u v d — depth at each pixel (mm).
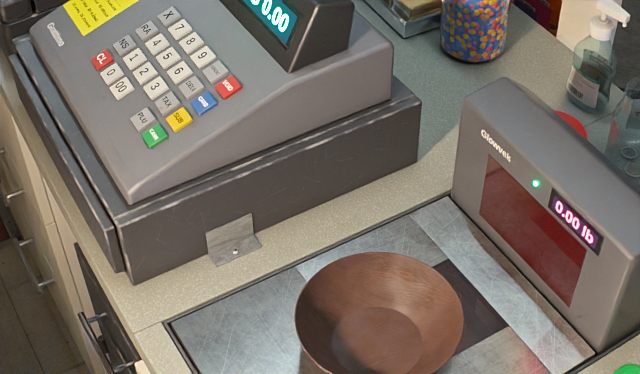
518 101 1049
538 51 1385
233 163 1070
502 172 1047
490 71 1350
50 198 1500
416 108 1145
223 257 1107
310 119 1088
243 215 1101
